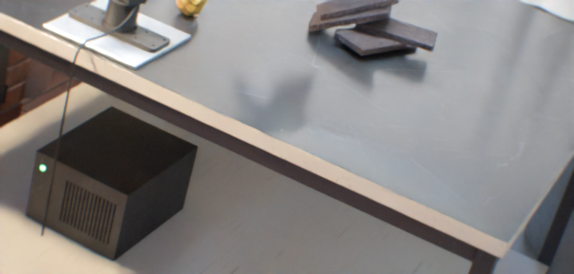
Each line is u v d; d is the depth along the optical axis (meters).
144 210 3.047
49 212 3.038
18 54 3.733
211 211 3.299
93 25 2.536
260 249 3.203
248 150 2.395
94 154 3.039
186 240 3.158
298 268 3.171
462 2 3.188
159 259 3.060
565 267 3.761
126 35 2.521
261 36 2.717
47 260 2.945
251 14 2.804
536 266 3.449
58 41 2.482
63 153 3.009
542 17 3.243
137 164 3.048
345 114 2.499
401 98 2.622
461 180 2.382
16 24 2.511
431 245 3.414
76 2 2.646
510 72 2.880
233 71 2.542
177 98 2.410
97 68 2.464
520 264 3.438
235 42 2.661
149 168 3.046
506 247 2.235
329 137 2.402
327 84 2.594
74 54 2.476
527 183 2.436
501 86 2.800
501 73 2.862
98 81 2.485
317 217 3.398
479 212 2.295
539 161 2.530
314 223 3.369
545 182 2.458
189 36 2.612
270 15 2.824
